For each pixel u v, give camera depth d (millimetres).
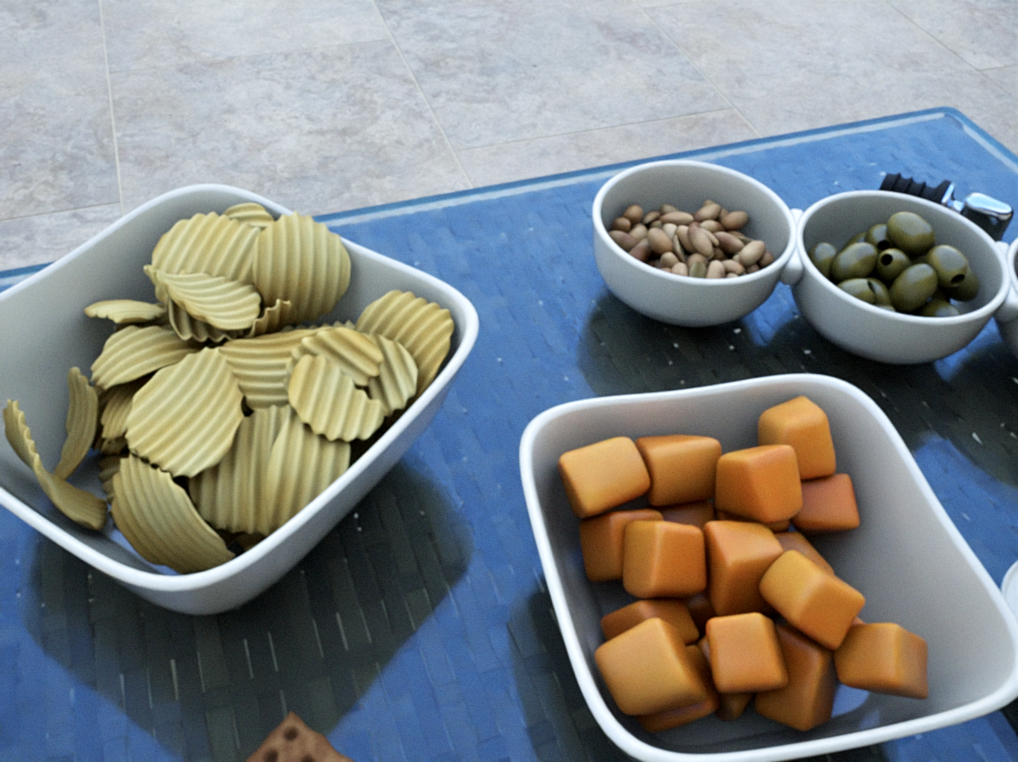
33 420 383
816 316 441
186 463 331
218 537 325
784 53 1470
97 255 396
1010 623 298
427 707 341
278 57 1405
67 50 1397
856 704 331
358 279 403
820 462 348
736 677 288
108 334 406
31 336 380
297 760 297
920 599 331
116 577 285
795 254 441
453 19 1509
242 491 336
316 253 390
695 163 488
